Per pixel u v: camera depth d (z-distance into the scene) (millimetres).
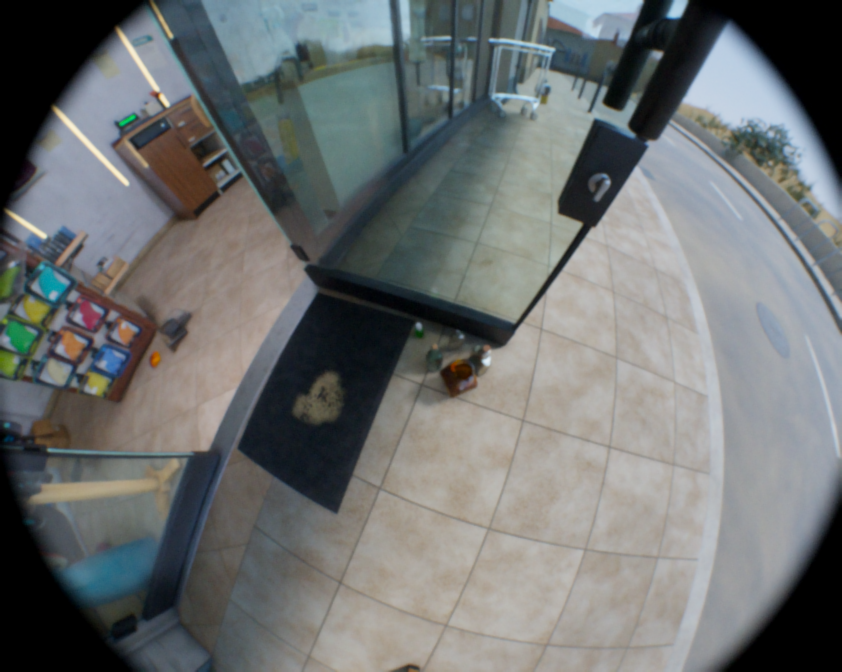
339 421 731
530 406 737
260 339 879
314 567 522
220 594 430
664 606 352
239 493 614
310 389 779
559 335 845
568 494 603
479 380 783
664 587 388
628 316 875
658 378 743
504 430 709
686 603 330
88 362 552
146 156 808
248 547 530
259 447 686
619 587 430
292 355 837
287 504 611
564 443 676
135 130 643
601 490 594
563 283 954
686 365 756
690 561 407
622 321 864
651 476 586
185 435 693
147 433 682
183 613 356
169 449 660
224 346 872
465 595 485
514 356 816
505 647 387
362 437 710
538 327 862
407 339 857
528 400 746
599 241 1088
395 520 600
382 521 598
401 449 695
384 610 465
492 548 550
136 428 687
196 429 707
